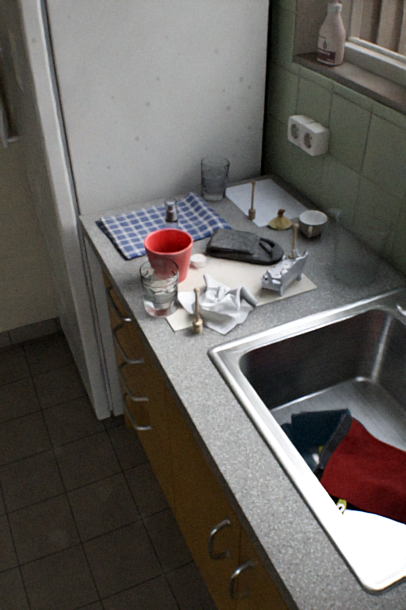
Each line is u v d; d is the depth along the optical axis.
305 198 1.593
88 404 2.185
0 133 1.873
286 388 1.212
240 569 1.000
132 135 1.491
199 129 1.565
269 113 1.666
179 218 1.499
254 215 1.493
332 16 1.338
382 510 1.021
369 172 1.318
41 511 1.821
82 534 1.758
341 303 1.213
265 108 1.680
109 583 1.631
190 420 0.975
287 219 1.464
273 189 1.638
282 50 1.511
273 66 1.575
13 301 2.344
